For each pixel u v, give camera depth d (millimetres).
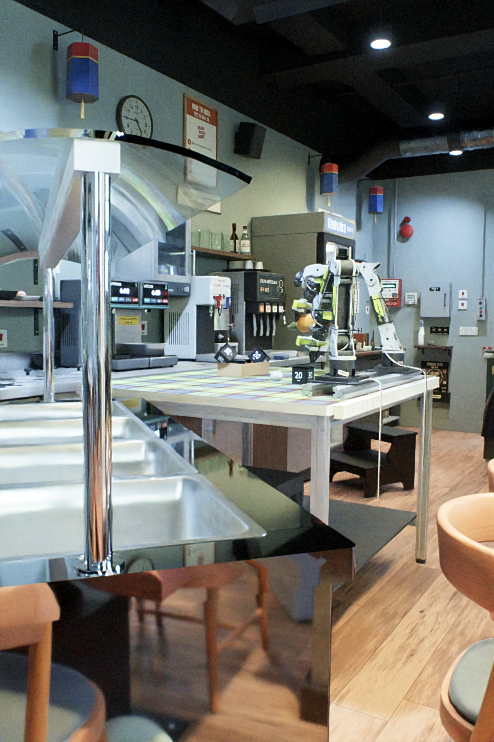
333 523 2994
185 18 4256
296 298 4902
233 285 4408
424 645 2340
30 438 1608
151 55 3993
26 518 987
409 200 7010
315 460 2030
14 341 3240
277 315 4597
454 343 6851
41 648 658
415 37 4402
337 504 3302
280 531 798
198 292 3950
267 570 712
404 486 4467
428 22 4350
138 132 3886
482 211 6621
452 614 2590
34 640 655
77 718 676
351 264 2269
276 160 5361
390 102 5811
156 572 671
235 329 4420
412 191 6986
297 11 3170
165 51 4103
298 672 757
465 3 4216
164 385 2527
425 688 2062
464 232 6728
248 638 732
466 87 5923
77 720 676
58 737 671
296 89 5594
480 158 6598
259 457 4062
